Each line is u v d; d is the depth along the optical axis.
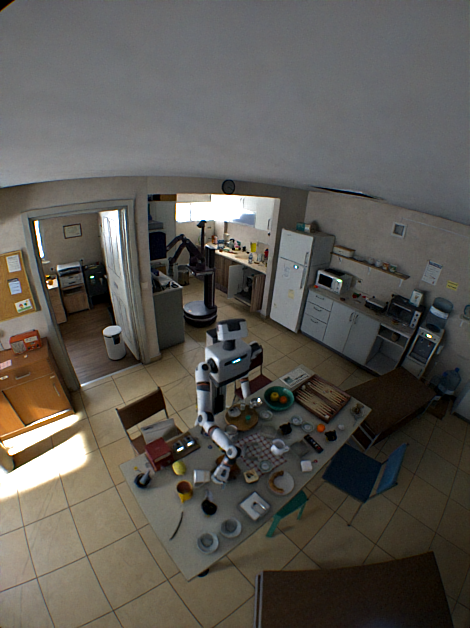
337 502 1.800
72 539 1.250
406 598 0.803
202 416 1.400
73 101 0.213
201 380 1.527
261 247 5.175
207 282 4.091
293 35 0.113
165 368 3.204
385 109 0.211
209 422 1.376
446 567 1.132
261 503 1.183
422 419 2.647
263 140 0.505
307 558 1.382
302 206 3.989
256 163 0.980
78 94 0.196
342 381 3.263
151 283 2.805
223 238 5.896
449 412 2.729
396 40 0.092
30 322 1.987
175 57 0.150
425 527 1.490
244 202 4.789
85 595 0.925
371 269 3.525
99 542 1.296
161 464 1.294
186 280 5.695
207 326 4.242
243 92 0.234
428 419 2.642
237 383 3.099
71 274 3.900
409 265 3.060
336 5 0.075
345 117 0.272
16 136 0.291
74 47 0.106
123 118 0.322
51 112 0.231
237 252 5.405
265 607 0.851
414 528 1.502
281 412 1.830
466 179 0.396
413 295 2.883
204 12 0.091
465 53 0.076
